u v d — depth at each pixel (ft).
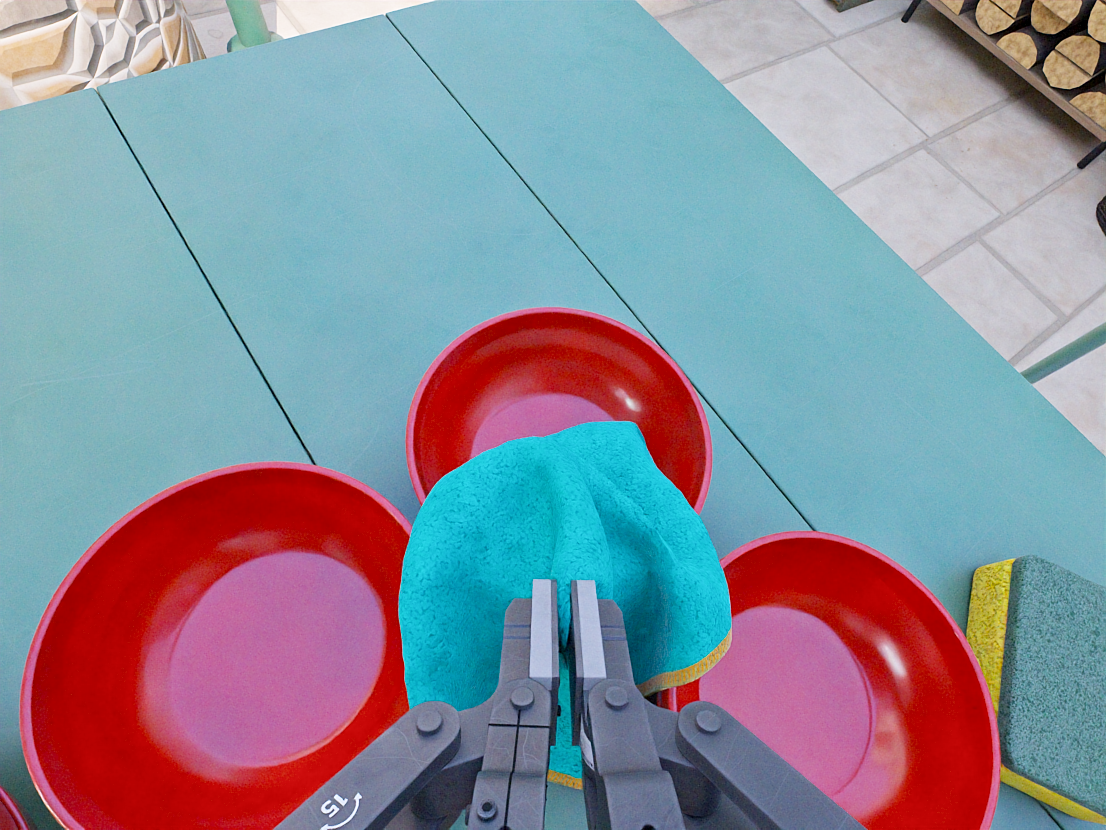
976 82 5.979
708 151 1.295
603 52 1.383
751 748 0.375
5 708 0.704
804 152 5.134
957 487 1.030
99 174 1.036
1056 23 5.323
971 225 5.053
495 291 1.058
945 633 0.736
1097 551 1.018
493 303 1.047
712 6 5.840
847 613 0.816
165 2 3.348
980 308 4.663
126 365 0.901
